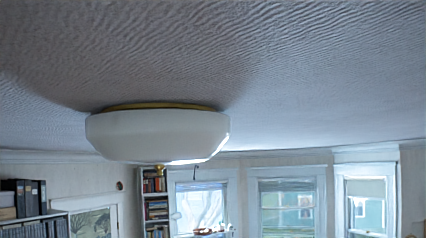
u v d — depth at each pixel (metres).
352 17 0.232
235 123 0.964
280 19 0.239
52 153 2.790
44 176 2.759
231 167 4.730
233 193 4.676
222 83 0.449
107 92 0.474
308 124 1.074
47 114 0.655
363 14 0.225
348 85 0.477
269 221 4.574
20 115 0.650
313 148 4.274
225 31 0.262
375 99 0.607
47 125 0.849
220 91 0.502
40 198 2.380
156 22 0.239
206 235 4.197
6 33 0.228
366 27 0.250
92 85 0.426
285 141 2.226
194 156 0.608
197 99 0.562
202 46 0.297
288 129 1.244
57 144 1.757
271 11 0.225
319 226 4.219
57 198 2.862
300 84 0.466
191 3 0.211
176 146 0.568
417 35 0.260
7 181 2.227
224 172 4.654
